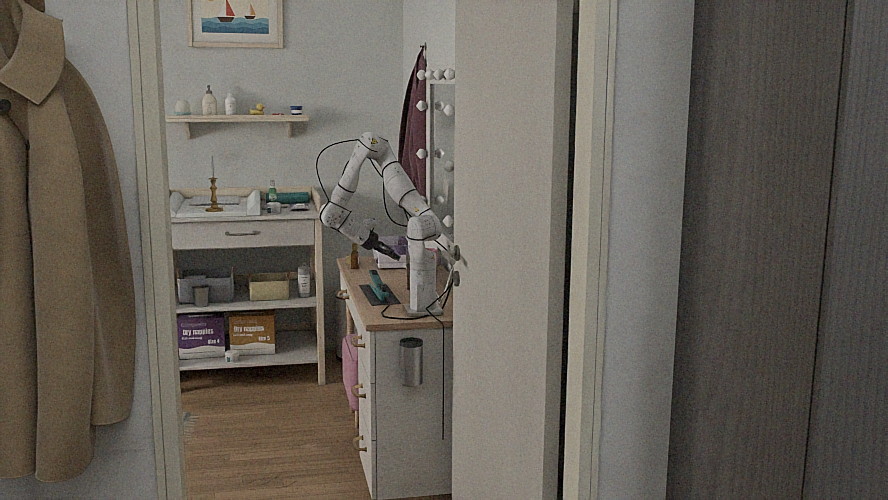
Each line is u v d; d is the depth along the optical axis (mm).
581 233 1897
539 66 2019
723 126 1721
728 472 1747
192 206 4460
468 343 2745
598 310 1900
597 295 1892
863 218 1404
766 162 1578
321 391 4456
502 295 2374
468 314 2731
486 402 2572
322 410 4200
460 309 2825
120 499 1776
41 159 1526
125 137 1645
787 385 1537
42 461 1566
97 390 1618
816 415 1461
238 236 4315
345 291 3751
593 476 1976
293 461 3636
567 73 1937
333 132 4902
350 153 4944
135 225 1679
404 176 3144
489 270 2486
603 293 1894
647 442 1999
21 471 1580
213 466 3584
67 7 1581
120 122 1638
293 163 4891
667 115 1856
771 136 1559
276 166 4875
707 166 1789
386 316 3032
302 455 3695
